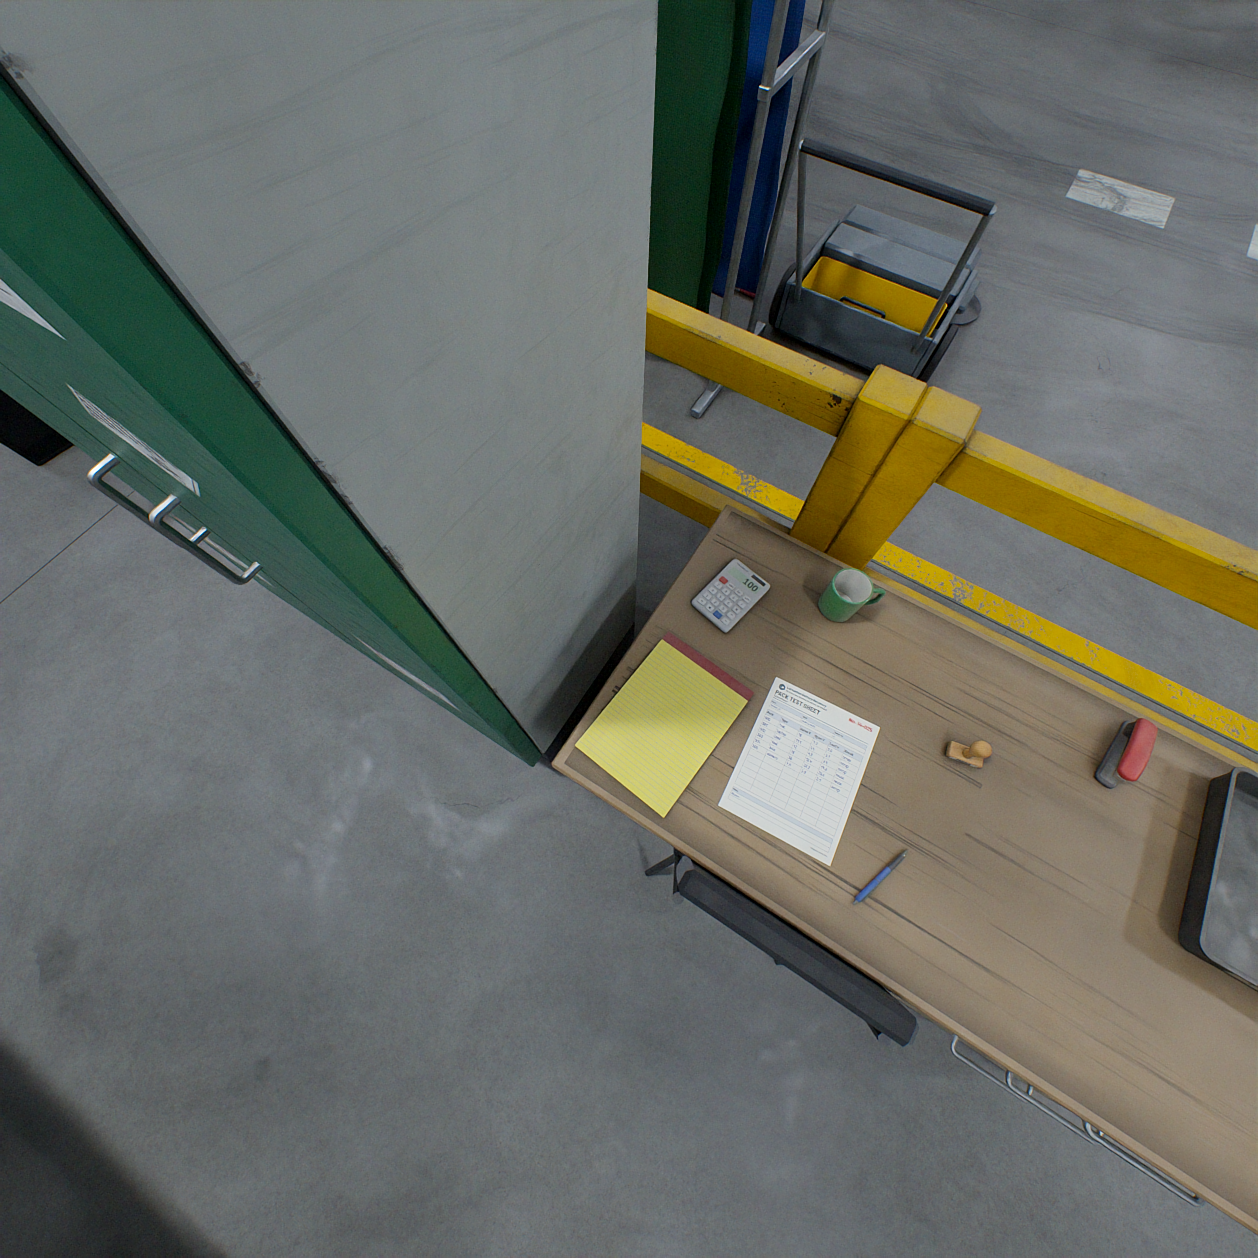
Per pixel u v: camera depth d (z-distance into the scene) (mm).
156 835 1662
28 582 1992
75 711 1809
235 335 331
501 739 1275
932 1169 1370
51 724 1791
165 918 1576
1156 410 2338
